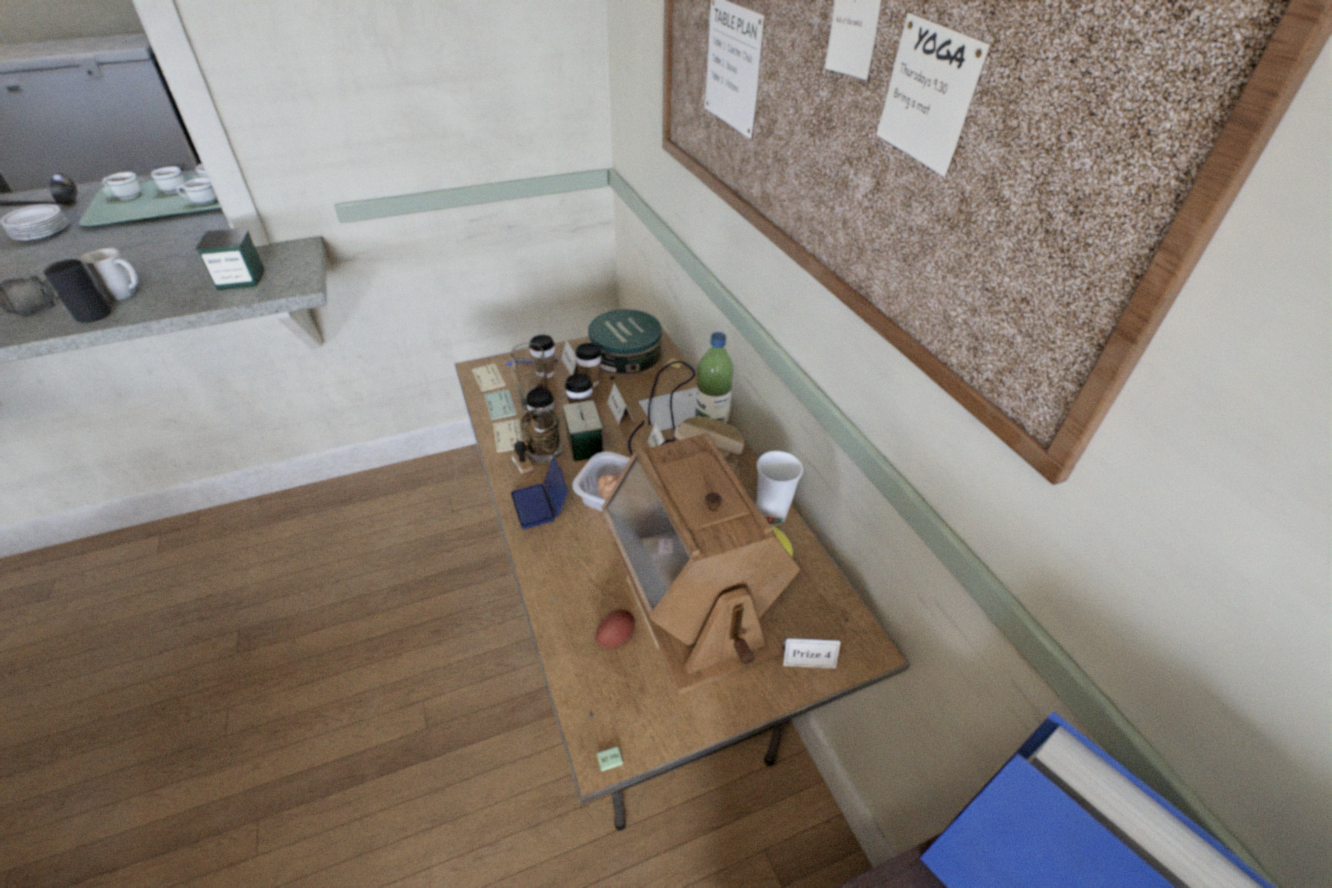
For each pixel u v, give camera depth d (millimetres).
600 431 1456
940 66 781
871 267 999
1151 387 655
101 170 4203
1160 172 584
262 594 2040
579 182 2064
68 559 2121
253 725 1734
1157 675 726
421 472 2451
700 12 1291
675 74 1466
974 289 822
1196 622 669
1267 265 536
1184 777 723
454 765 1671
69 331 1502
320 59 1626
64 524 2133
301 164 1758
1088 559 777
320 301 1660
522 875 1493
